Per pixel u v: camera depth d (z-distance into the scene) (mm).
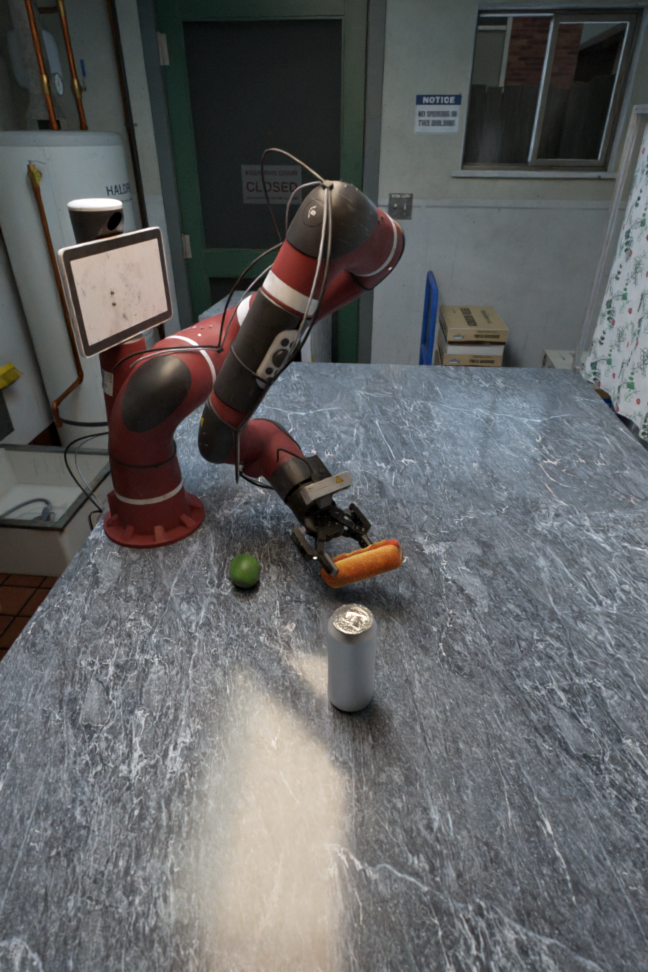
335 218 790
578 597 1017
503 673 874
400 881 631
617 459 1445
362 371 1967
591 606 998
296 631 946
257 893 621
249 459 1026
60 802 704
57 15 2489
